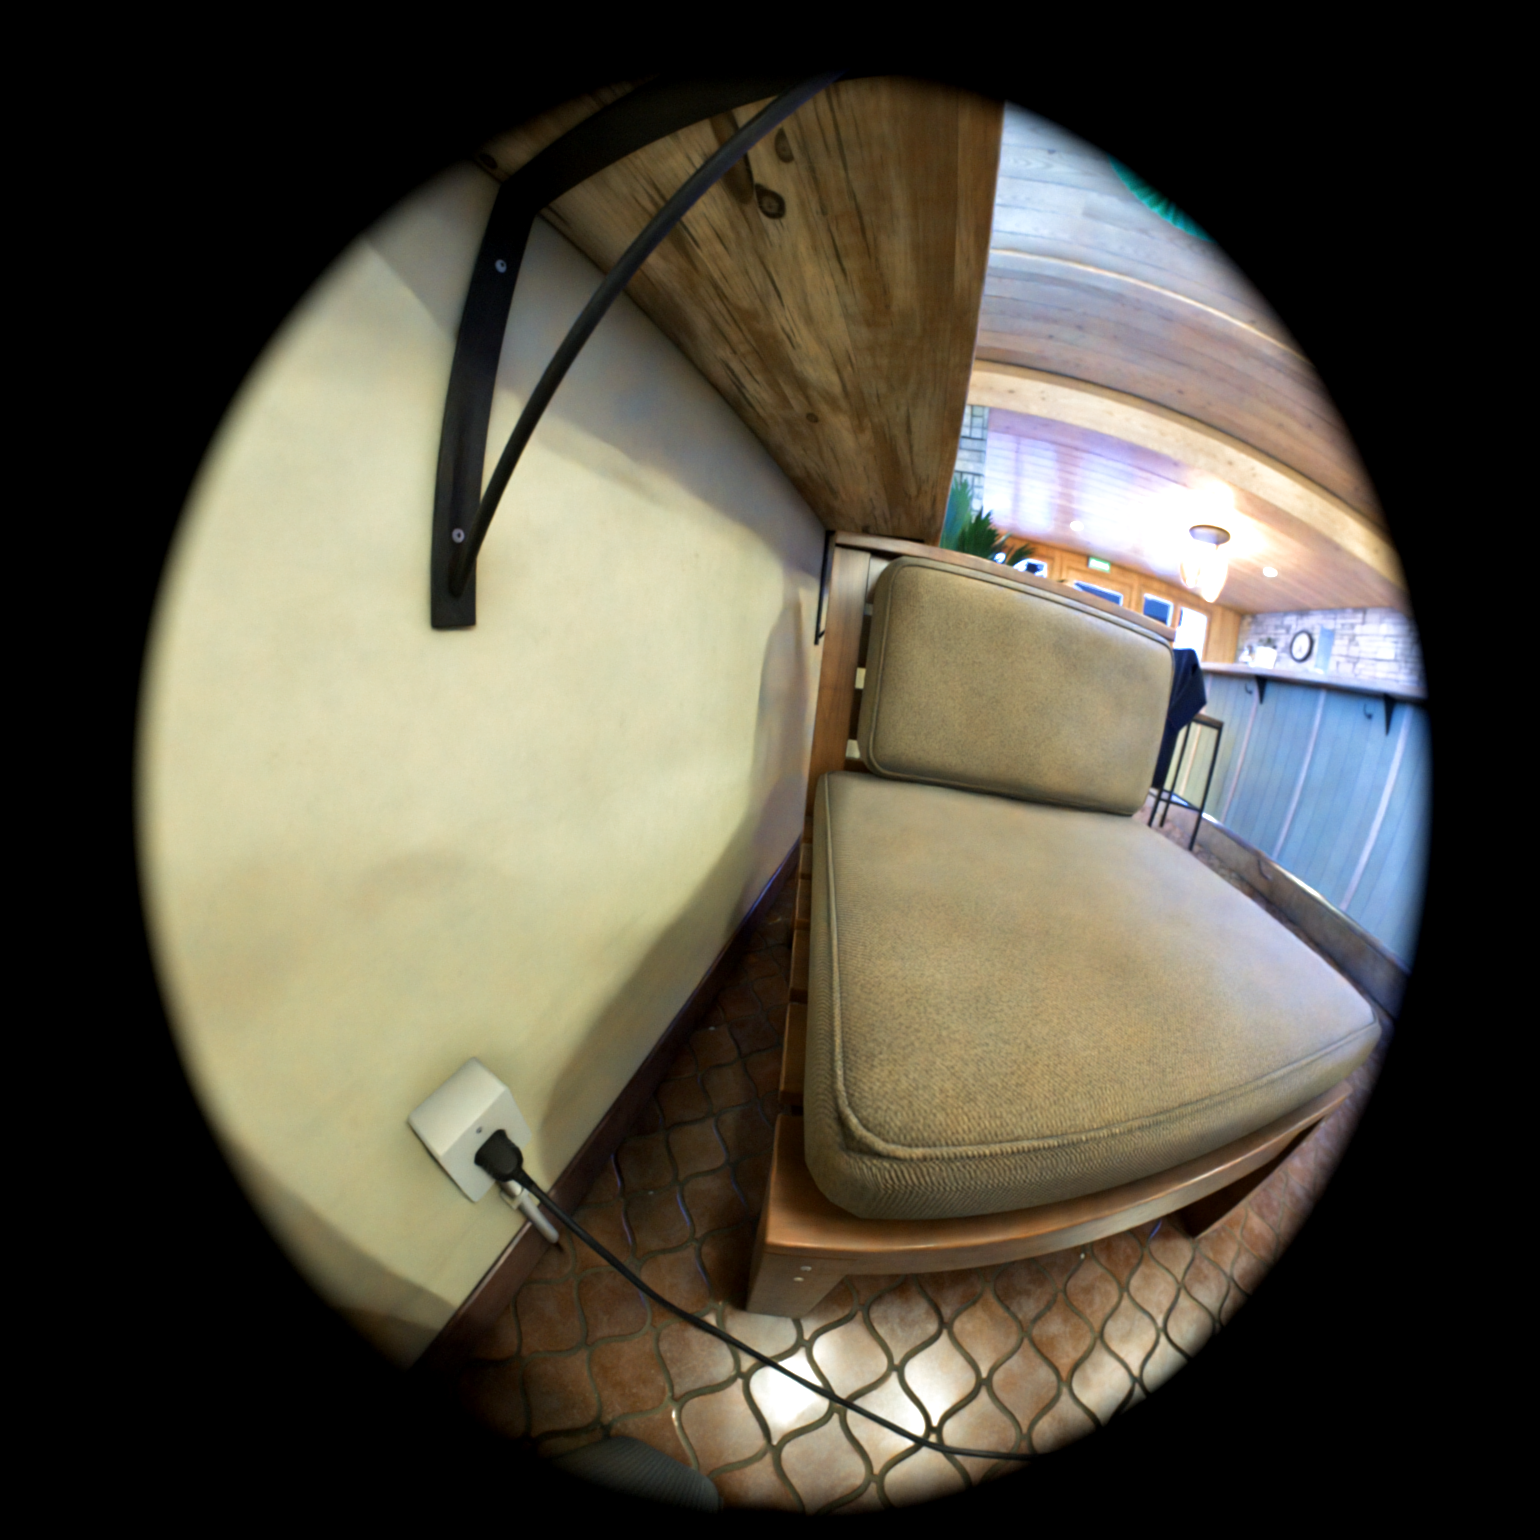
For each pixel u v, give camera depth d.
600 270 0.177
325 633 0.116
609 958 0.409
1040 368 1.525
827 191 0.118
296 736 0.110
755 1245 0.292
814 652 1.037
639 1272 0.304
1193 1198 0.198
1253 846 1.270
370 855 0.157
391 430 0.113
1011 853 0.468
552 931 0.318
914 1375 0.211
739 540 0.519
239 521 0.061
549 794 0.296
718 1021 0.699
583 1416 0.145
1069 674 0.548
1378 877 0.559
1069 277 0.854
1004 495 3.018
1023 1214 0.182
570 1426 0.132
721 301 0.224
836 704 0.737
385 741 0.160
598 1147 0.401
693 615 0.454
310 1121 0.103
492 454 0.175
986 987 0.244
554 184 0.092
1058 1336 0.212
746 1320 0.273
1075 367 1.391
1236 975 0.217
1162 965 0.236
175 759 0.054
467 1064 0.225
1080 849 0.481
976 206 0.106
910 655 0.572
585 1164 0.374
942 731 0.586
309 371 0.062
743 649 0.610
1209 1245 0.228
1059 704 0.556
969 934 0.301
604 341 0.213
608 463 0.268
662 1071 0.563
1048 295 1.012
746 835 0.786
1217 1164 0.162
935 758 0.601
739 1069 0.609
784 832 1.078
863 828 0.476
